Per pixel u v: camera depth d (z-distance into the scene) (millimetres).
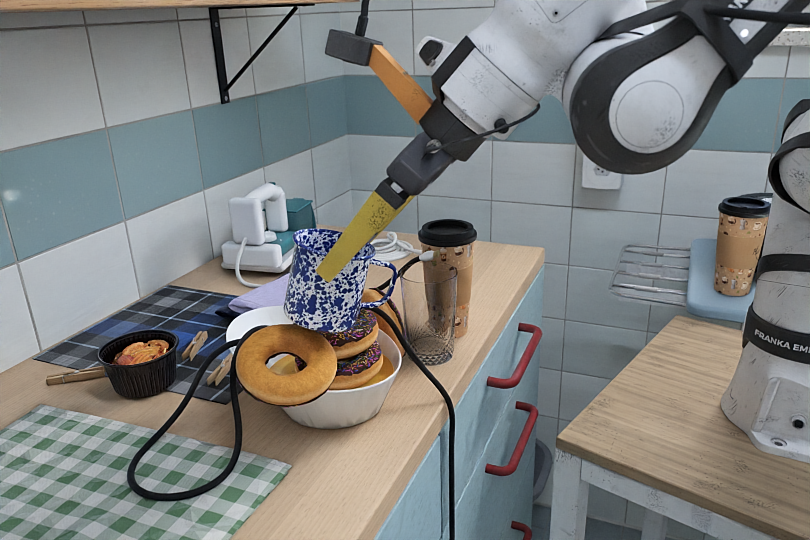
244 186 1375
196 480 681
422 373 875
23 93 899
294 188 1553
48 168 948
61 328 1001
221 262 1287
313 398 673
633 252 1427
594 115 496
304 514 639
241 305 1023
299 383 660
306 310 674
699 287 1199
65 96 960
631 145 494
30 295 946
